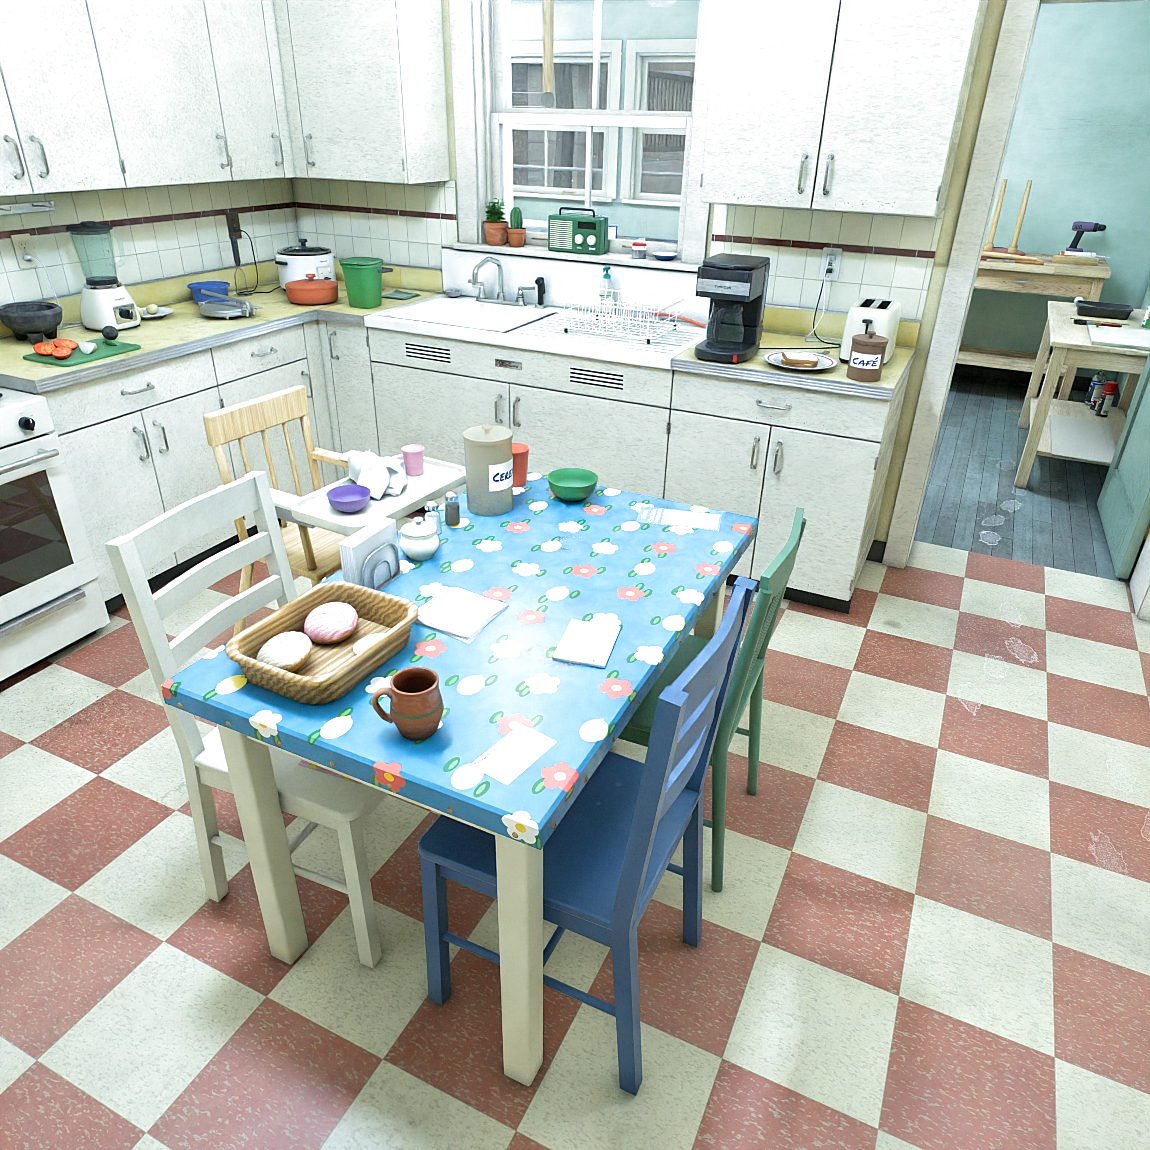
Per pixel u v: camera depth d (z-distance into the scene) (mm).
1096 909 2036
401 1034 1723
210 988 1803
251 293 3838
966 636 3113
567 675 1531
